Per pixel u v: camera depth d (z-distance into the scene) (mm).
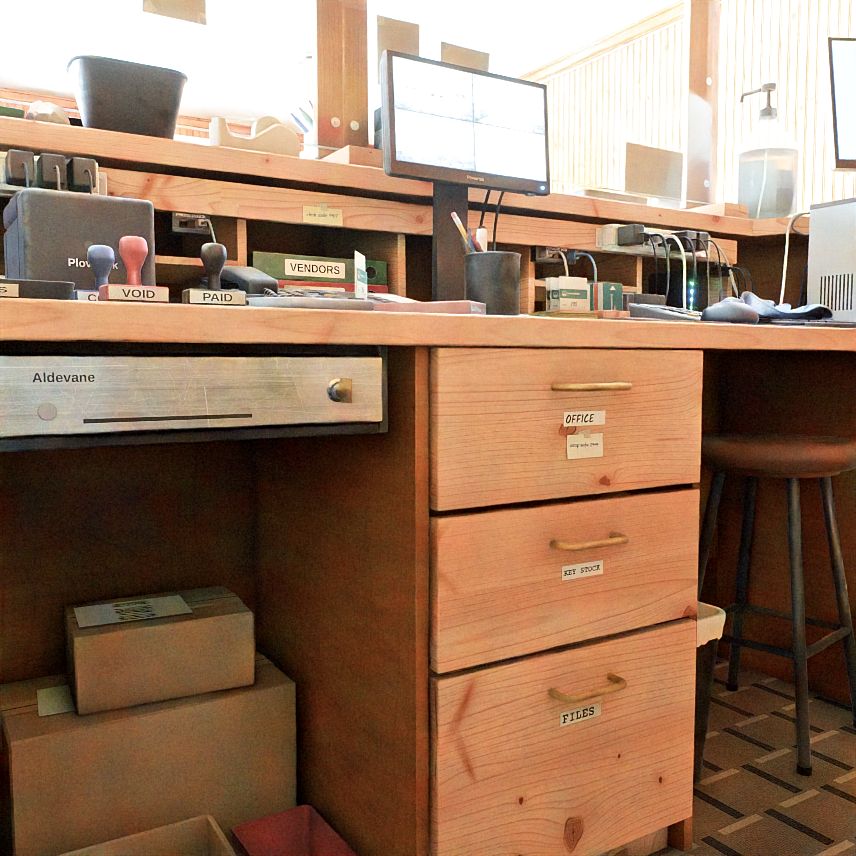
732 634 1828
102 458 1283
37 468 1236
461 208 1489
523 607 1024
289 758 1230
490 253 1170
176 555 1353
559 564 1051
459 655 978
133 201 957
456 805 990
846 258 1821
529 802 1050
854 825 1313
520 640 1025
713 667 1422
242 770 1192
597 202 1776
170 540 1346
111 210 944
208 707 1160
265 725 1207
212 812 1172
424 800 986
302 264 1471
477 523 980
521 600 1022
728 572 2025
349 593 1110
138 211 960
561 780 1076
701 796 1402
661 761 1173
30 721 1091
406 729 993
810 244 1892
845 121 1978
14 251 969
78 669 1097
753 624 1970
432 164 1372
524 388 1004
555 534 1044
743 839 1275
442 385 942
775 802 1382
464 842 1000
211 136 1412
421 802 984
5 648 1229
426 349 948
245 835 1158
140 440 803
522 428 1006
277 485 1317
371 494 1045
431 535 965
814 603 1833
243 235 1408
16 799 1036
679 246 1755
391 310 1024
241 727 1187
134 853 1064
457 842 994
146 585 1331
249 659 1205
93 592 1289
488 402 977
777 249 2240
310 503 1209
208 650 1176
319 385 884
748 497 1743
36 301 715
